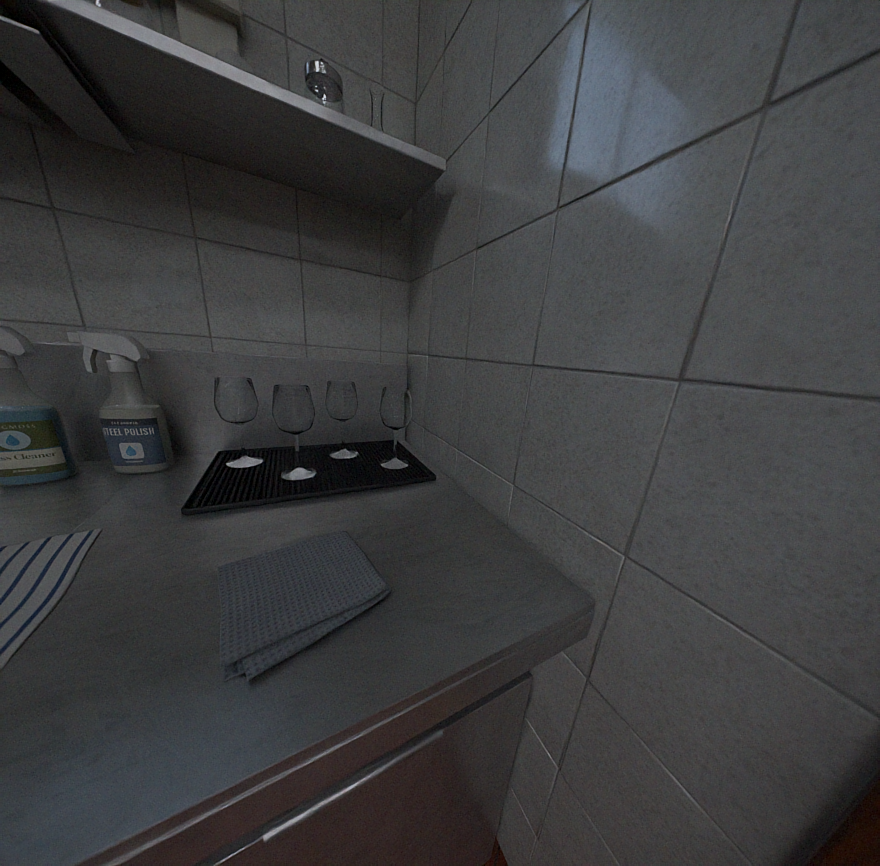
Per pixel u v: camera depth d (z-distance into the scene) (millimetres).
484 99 503
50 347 548
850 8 184
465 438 641
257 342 732
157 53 375
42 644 261
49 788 181
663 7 270
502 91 463
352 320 818
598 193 337
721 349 251
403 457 786
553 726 464
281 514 488
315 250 731
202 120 486
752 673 248
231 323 698
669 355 286
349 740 226
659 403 296
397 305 862
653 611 316
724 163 241
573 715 426
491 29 475
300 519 478
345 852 374
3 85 415
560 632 336
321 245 734
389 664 269
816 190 201
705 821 287
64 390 572
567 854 457
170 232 610
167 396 646
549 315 412
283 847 317
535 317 436
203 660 259
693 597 283
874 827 184
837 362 198
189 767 195
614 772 373
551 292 406
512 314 479
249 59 588
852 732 204
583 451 379
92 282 580
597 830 405
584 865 428
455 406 670
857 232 188
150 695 231
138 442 562
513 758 535
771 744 241
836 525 204
